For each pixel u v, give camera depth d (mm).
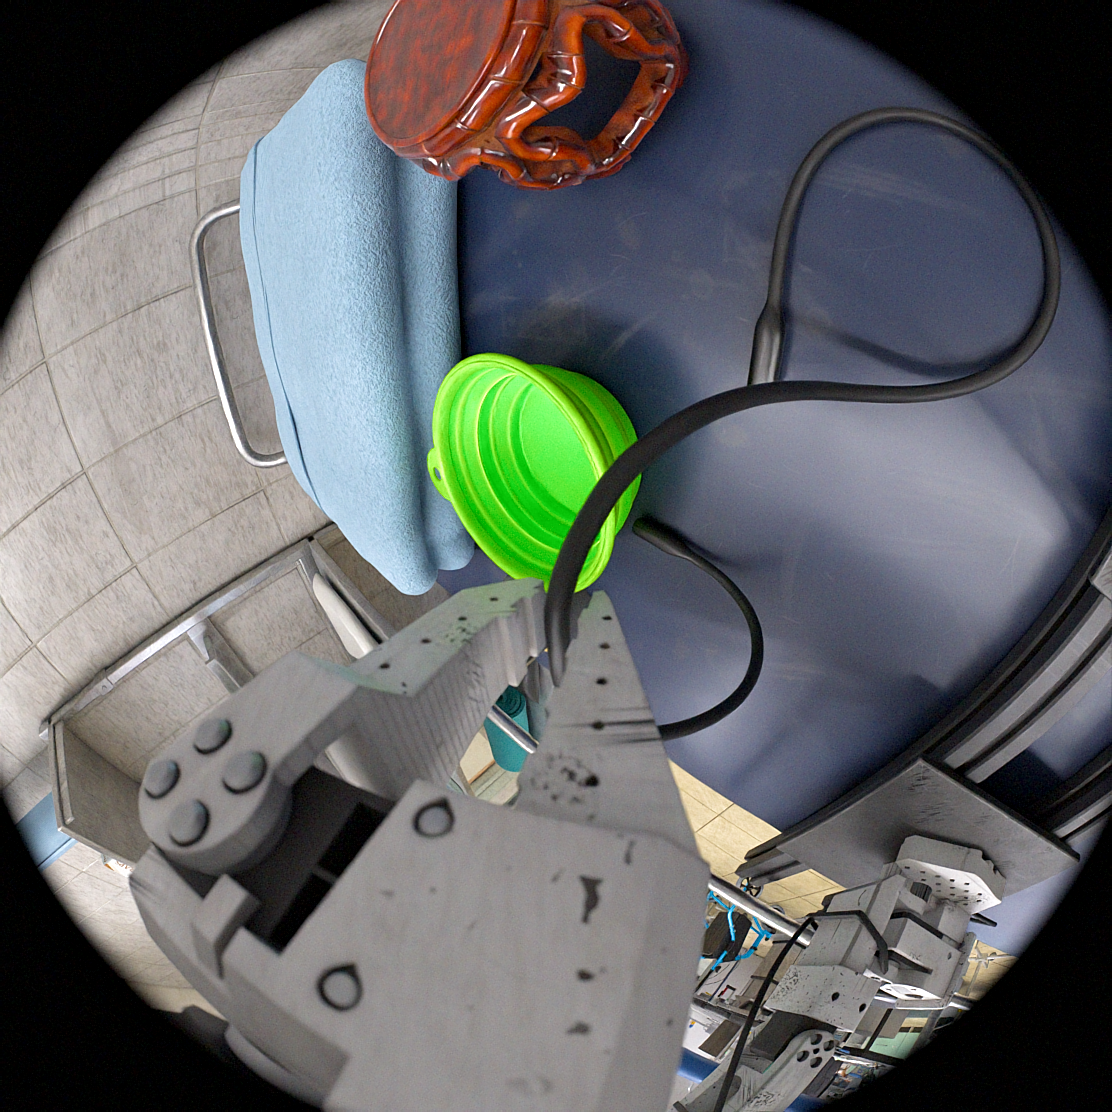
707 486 194
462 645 75
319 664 54
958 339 85
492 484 262
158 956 635
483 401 225
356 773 62
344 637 860
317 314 196
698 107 92
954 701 139
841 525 154
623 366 191
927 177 59
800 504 164
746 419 163
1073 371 54
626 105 91
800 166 84
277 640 841
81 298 242
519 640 91
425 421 264
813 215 96
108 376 346
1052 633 84
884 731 177
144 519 496
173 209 286
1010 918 114
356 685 50
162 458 487
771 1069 70
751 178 101
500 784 2512
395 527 287
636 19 55
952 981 75
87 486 381
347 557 911
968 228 60
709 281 139
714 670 249
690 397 176
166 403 453
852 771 205
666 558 234
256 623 778
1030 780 108
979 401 89
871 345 110
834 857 195
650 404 193
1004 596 107
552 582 86
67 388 289
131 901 555
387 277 181
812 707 207
